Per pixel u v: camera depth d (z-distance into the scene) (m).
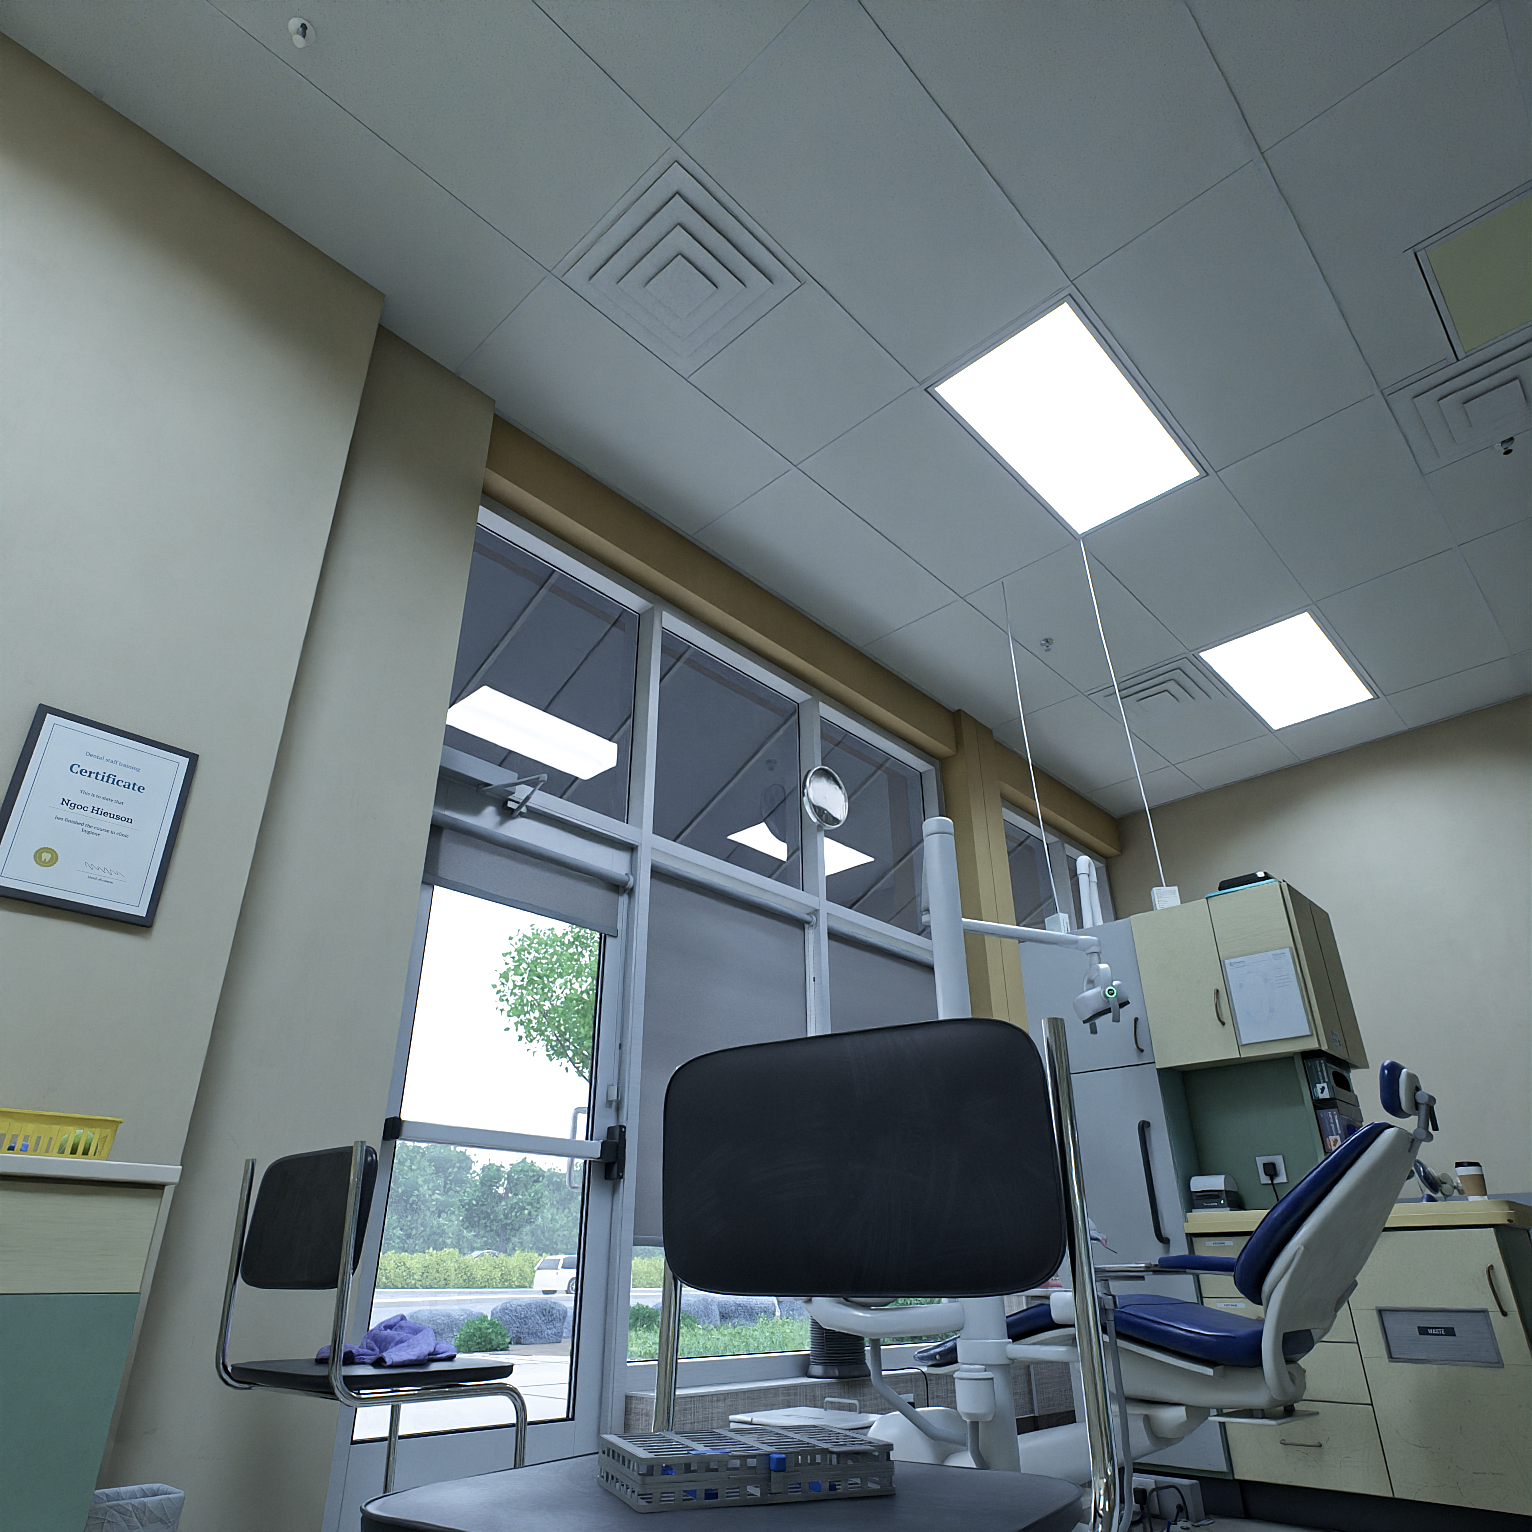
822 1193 1.058
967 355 3.607
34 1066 2.040
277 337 3.023
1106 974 3.188
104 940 2.200
